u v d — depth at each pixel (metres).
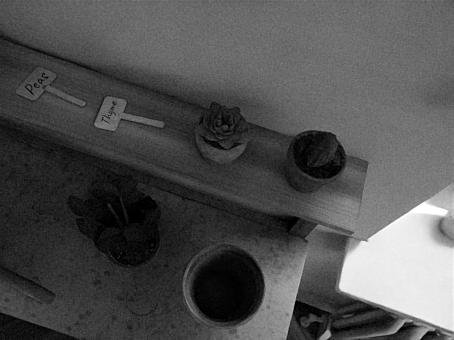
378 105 0.548
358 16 0.440
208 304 0.818
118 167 0.939
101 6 0.553
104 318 0.794
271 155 0.627
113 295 0.814
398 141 0.601
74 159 0.938
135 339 0.784
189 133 0.629
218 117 0.548
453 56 0.448
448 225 0.948
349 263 0.926
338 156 0.546
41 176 0.910
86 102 0.635
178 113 0.644
